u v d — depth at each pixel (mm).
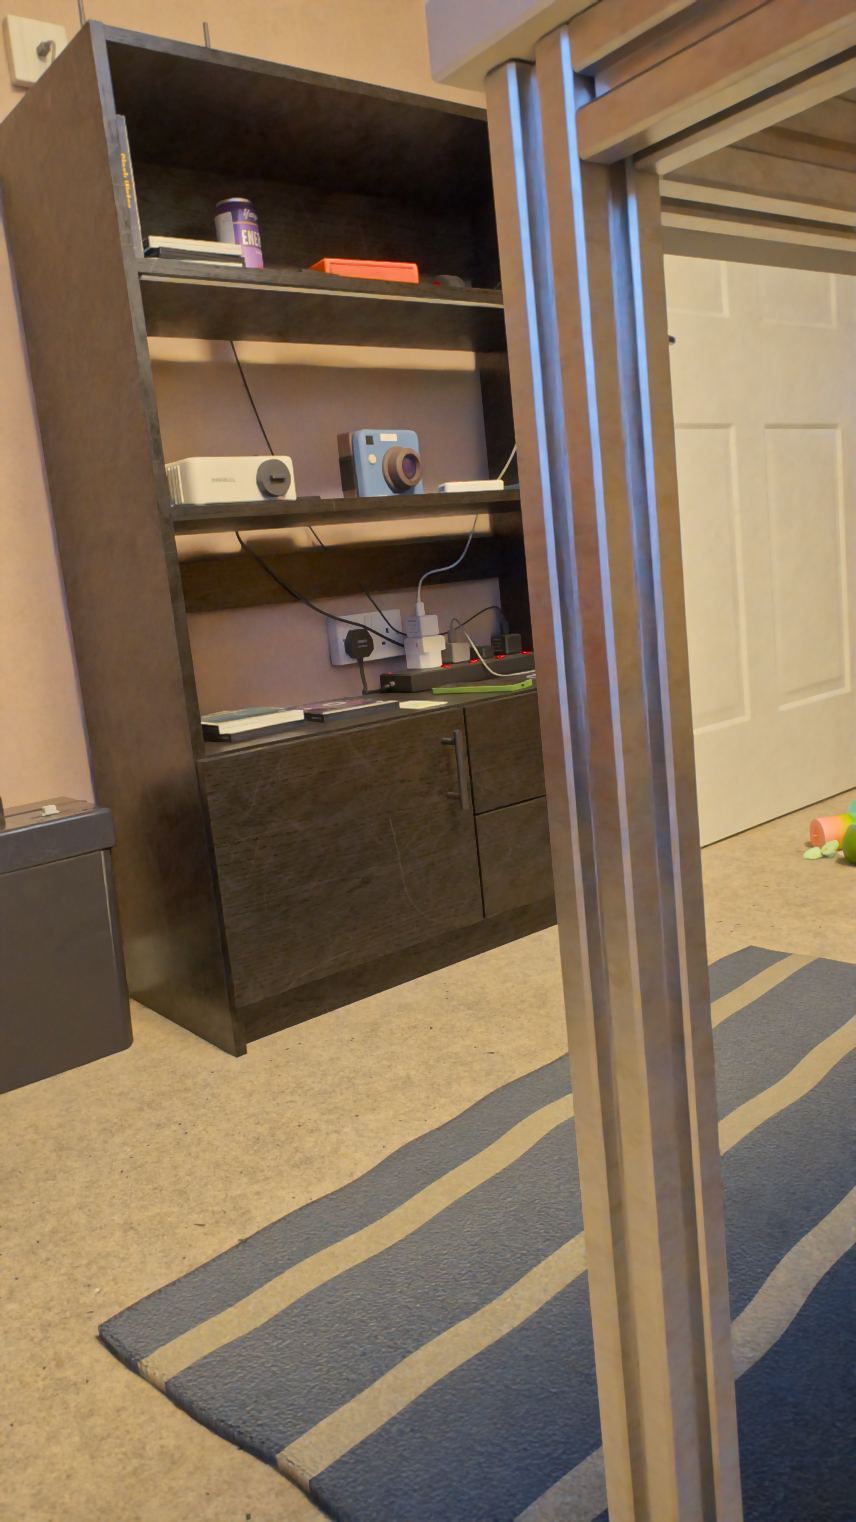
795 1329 884
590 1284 363
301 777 1537
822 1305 908
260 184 1825
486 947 1840
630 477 312
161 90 1465
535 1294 959
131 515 1462
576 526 304
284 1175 1210
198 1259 1074
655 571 312
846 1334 872
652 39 263
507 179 301
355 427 2019
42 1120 1402
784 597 2442
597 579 301
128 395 1404
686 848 327
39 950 1499
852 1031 1394
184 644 1434
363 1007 1659
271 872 1518
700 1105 341
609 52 268
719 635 2298
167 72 1417
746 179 320
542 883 1842
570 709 323
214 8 1794
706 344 2203
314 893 1564
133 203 1443
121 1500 795
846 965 1590
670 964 335
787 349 2383
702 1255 348
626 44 264
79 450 1552
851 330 2542
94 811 1528
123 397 1416
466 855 1734
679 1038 338
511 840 1791
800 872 2090
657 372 304
